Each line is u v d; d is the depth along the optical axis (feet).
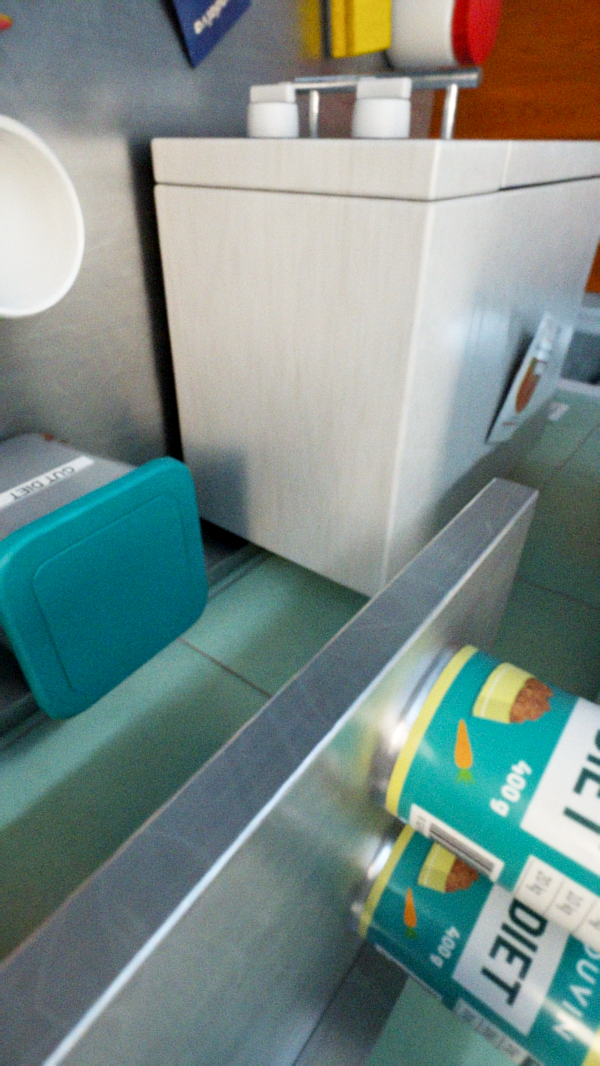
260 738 0.503
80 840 1.304
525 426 2.375
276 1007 0.717
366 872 0.861
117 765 1.461
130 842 0.428
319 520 1.755
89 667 1.310
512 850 0.602
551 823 0.582
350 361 1.428
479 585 0.762
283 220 1.364
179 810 0.449
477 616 0.828
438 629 0.670
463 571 0.699
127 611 1.343
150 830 0.436
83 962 0.366
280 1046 0.828
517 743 0.620
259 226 1.412
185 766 1.460
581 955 0.748
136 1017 0.390
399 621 0.626
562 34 5.170
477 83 1.380
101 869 0.413
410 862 0.850
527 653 1.789
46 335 1.524
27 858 1.271
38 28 1.254
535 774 0.600
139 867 0.413
